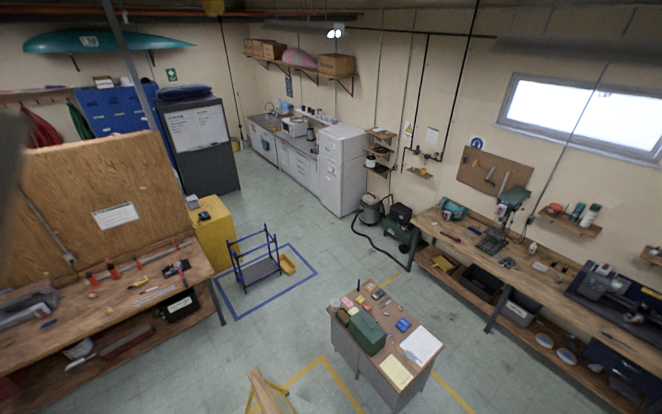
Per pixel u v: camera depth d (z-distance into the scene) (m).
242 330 3.206
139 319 3.081
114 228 2.715
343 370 2.854
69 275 2.646
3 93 4.573
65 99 5.151
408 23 3.336
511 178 2.975
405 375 2.112
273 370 2.853
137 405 2.617
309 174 5.292
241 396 2.664
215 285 3.727
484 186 3.242
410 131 3.844
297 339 3.121
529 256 2.947
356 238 4.509
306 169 5.319
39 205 2.314
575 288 2.494
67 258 2.552
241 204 5.277
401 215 4.070
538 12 2.391
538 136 2.654
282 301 3.528
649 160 2.200
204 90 4.626
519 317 2.987
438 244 4.131
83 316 2.387
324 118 5.038
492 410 2.587
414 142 3.854
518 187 2.908
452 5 2.892
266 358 2.950
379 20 3.639
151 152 2.625
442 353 3.000
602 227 2.536
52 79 4.990
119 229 2.746
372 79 4.067
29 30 4.619
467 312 3.407
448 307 3.464
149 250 2.986
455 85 3.139
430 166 3.778
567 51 1.213
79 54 5.053
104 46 4.765
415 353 2.244
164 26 5.575
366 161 4.412
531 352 3.021
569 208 2.679
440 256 3.874
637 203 2.310
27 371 2.663
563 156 2.579
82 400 2.658
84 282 2.678
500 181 3.077
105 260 2.559
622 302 2.342
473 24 2.733
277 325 3.259
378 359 2.207
